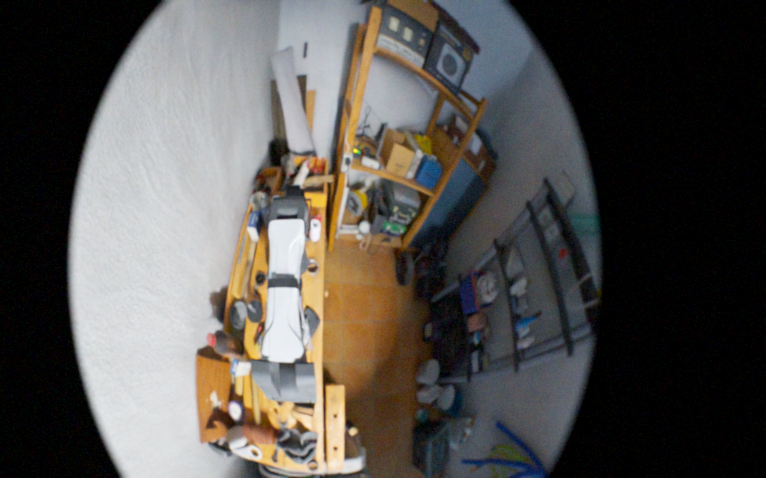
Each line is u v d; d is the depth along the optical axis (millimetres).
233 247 689
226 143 442
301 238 260
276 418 450
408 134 920
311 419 477
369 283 1692
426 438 858
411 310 1652
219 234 535
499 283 839
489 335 896
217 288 537
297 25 392
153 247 157
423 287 1641
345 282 1657
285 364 241
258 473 531
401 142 1019
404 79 712
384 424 1152
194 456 136
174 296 249
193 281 359
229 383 470
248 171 742
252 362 166
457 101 417
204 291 434
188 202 292
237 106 419
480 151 667
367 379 1329
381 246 1892
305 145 1033
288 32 426
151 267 151
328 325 1473
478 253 1191
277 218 265
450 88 409
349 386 1286
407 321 1597
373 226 1547
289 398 212
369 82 806
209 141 321
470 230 1319
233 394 472
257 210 751
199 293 398
